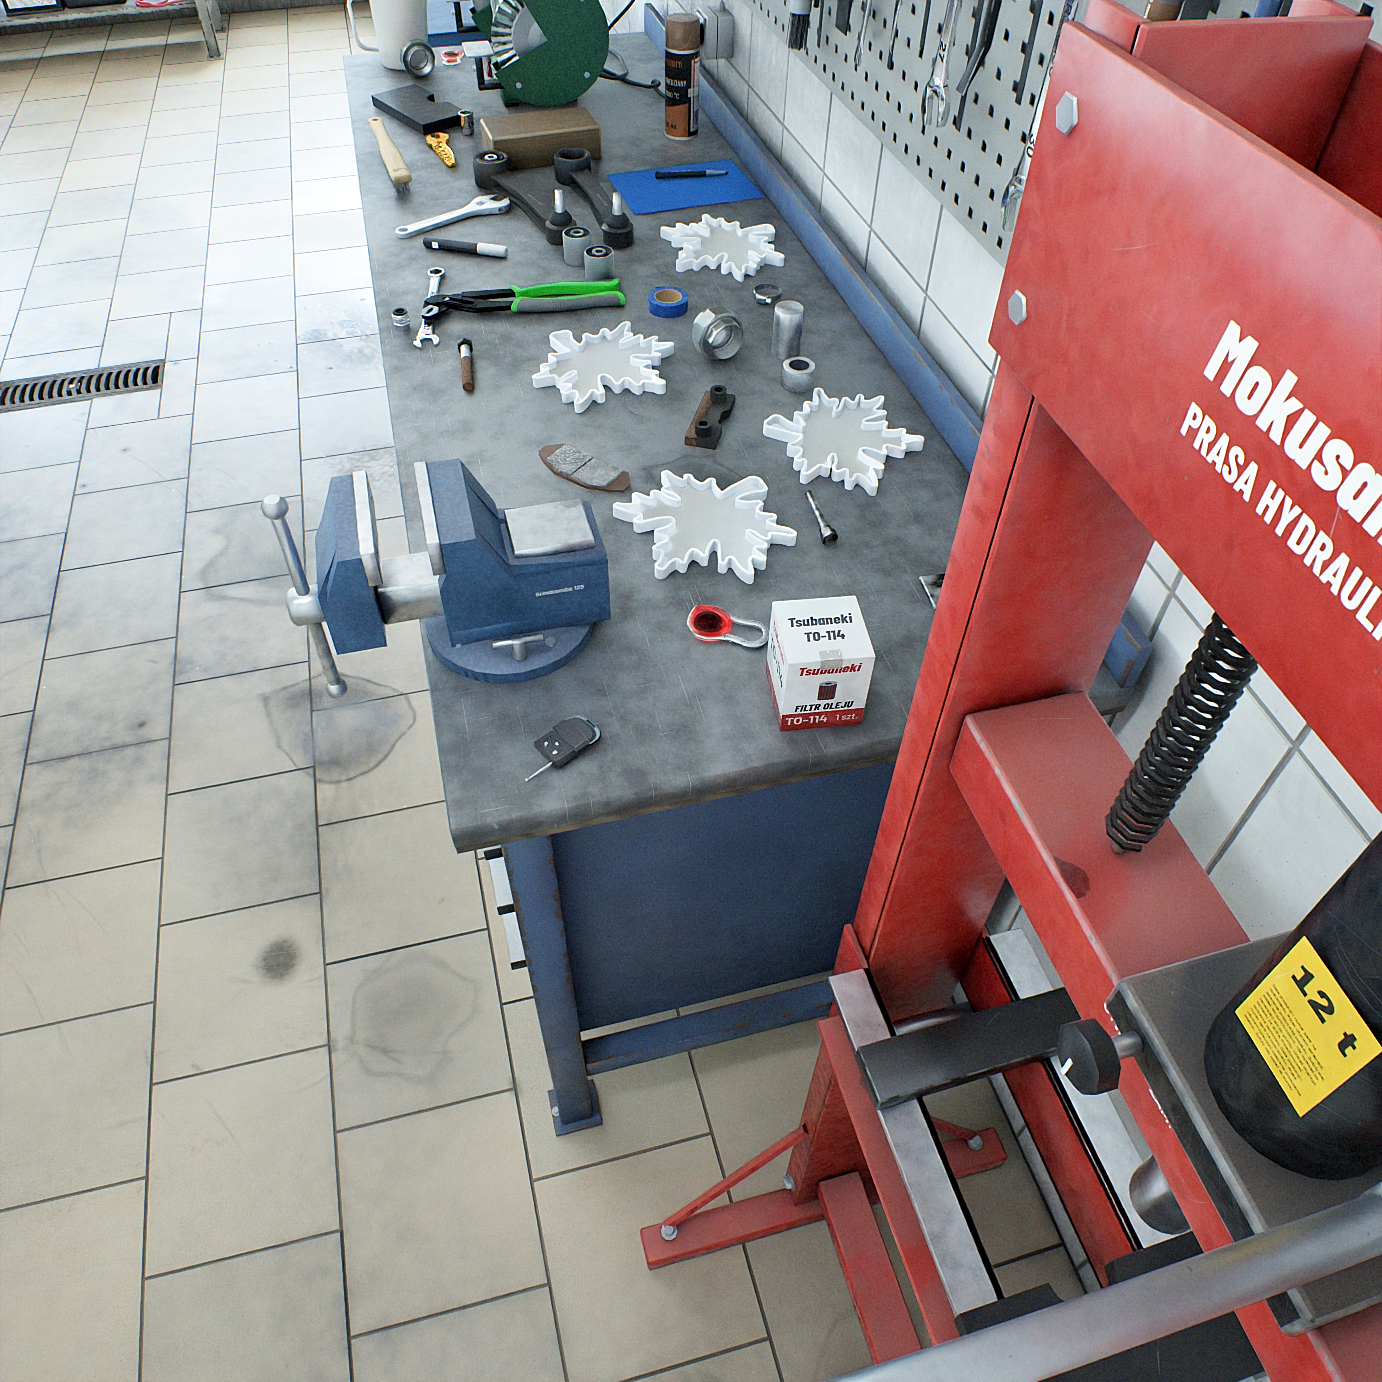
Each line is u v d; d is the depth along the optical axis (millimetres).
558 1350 1443
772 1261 1524
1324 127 450
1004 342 527
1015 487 565
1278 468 367
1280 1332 484
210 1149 1609
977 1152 1593
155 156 4029
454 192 1831
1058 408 492
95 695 2211
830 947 1544
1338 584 350
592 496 1279
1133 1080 575
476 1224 1549
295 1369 1418
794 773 1038
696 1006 1784
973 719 697
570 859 1195
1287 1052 443
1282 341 354
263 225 3642
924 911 918
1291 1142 466
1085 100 428
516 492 1282
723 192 1843
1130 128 405
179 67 4687
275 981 1797
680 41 1870
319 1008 1767
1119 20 412
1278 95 433
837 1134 1331
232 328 3188
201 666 2271
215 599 2408
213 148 4081
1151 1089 532
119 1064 1693
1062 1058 538
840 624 1004
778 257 1660
